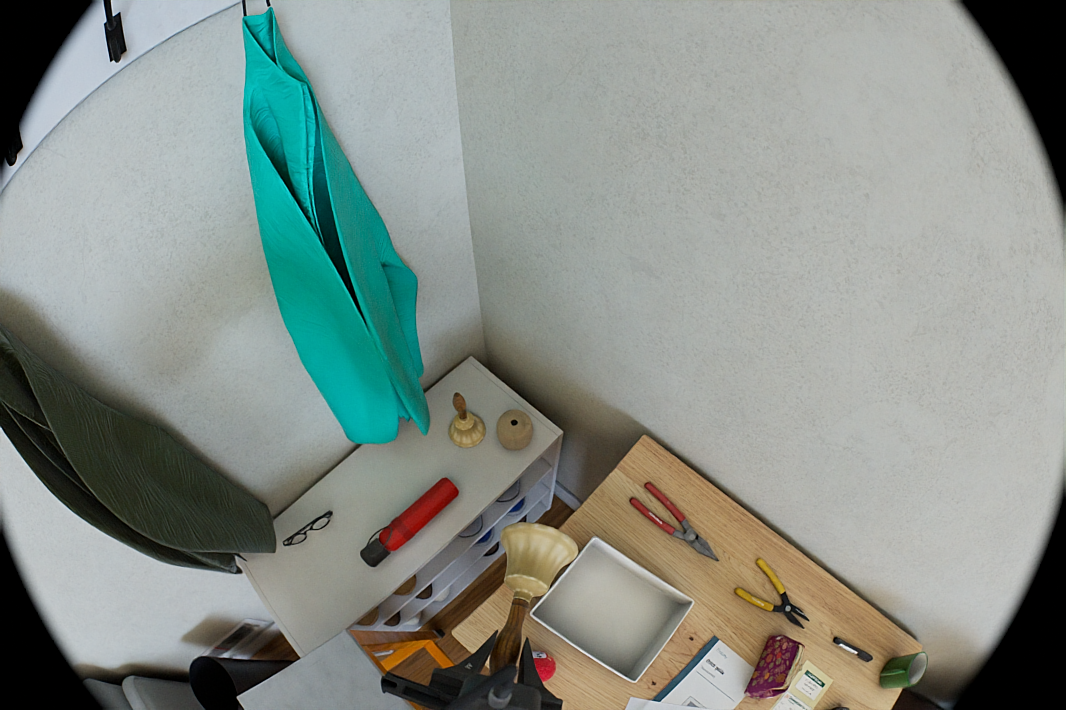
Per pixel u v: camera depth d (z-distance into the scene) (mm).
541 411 1120
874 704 364
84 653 310
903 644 432
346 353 631
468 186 732
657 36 329
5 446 182
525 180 619
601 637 559
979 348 233
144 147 278
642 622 570
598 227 576
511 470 884
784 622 538
